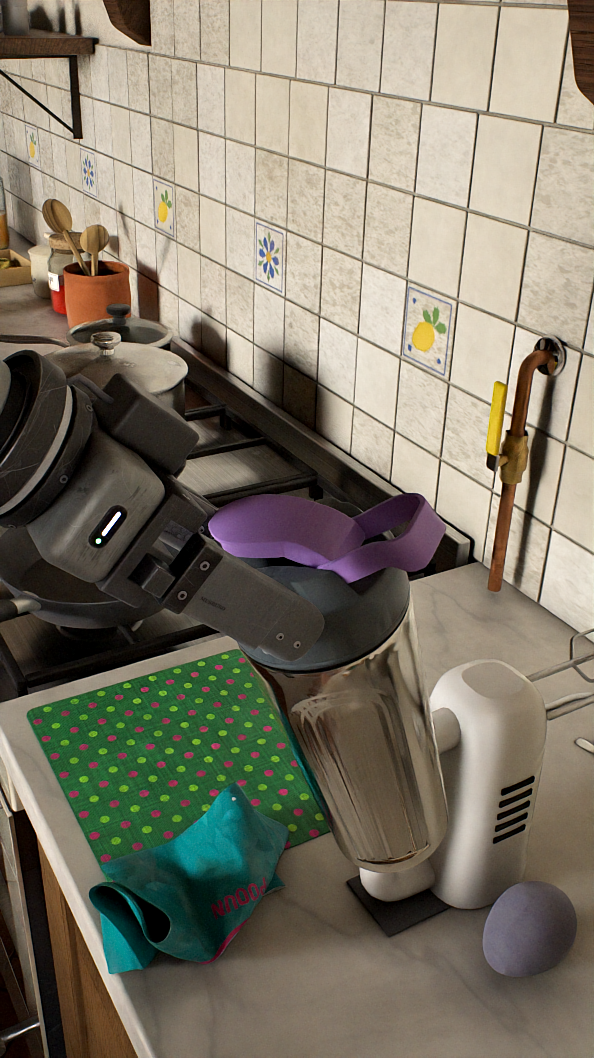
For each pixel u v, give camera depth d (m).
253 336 1.640
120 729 0.943
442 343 1.204
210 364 1.767
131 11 1.702
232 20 1.469
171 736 0.937
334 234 1.357
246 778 0.890
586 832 0.846
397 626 0.483
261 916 0.761
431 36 1.098
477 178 1.085
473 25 1.038
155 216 1.881
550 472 1.088
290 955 0.731
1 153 2.708
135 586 0.395
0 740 0.937
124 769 0.896
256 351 1.639
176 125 1.713
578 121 0.946
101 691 0.993
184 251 1.802
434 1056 0.665
